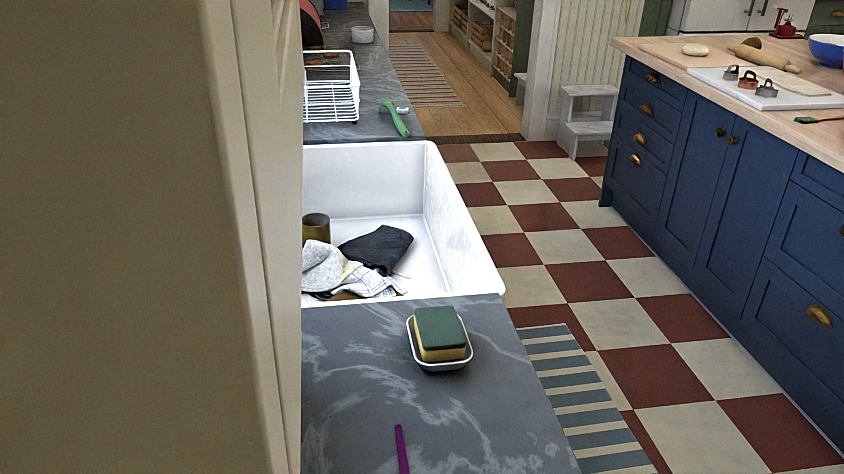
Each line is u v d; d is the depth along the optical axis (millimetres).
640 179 2950
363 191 1770
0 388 73
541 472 756
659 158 2772
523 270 2826
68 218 64
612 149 3199
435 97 5047
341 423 817
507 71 5255
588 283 2744
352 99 2023
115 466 82
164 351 75
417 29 7350
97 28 56
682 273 2748
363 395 862
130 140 61
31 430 77
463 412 839
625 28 3981
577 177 3737
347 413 833
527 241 3055
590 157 4017
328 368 909
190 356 76
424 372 905
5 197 62
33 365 73
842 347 1837
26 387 74
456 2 7117
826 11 4384
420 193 1803
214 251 69
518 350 953
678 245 2650
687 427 2024
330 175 1730
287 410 119
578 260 2911
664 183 2729
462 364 896
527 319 2508
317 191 1747
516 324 2478
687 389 2178
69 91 58
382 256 1566
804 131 1847
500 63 5338
